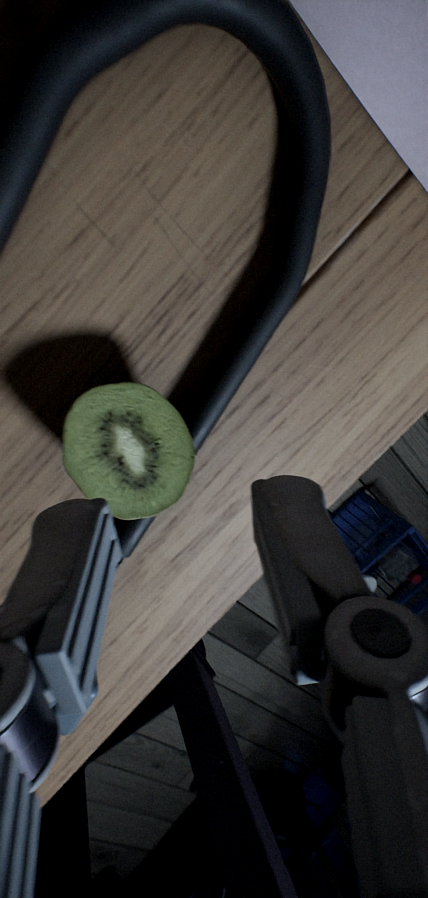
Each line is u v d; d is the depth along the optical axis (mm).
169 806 1758
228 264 206
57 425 209
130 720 1128
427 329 257
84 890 893
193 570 270
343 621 58
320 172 190
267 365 232
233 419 238
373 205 219
